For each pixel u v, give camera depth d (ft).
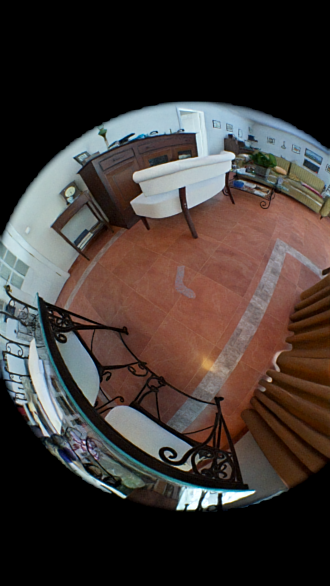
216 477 0.287
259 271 3.167
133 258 3.680
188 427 2.170
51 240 2.266
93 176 1.582
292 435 0.633
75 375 1.093
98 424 0.383
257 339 2.681
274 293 2.953
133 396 2.486
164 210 2.741
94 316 3.223
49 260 2.616
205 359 2.667
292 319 2.575
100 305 3.308
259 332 2.722
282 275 3.080
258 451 1.034
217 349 2.709
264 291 2.993
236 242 3.512
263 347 2.611
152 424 1.019
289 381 1.441
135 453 0.333
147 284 3.330
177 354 2.748
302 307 2.395
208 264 3.342
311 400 0.915
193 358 2.695
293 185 3.386
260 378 2.406
